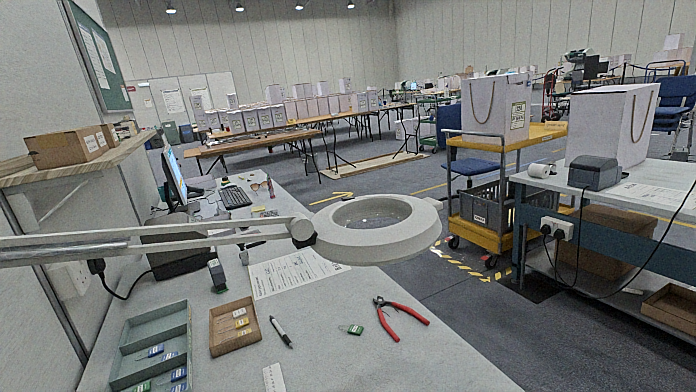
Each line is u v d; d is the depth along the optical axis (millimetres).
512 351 1578
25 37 952
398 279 2264
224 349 711
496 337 1672
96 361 742
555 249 1962
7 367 539
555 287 1980
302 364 660
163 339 772
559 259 1956
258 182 2446
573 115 1782
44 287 700
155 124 12221
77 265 770
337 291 881
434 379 590
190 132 12516
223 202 1986
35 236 320
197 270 1092
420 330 708
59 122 1026
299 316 803
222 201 2068
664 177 1561
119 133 1130
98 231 343
